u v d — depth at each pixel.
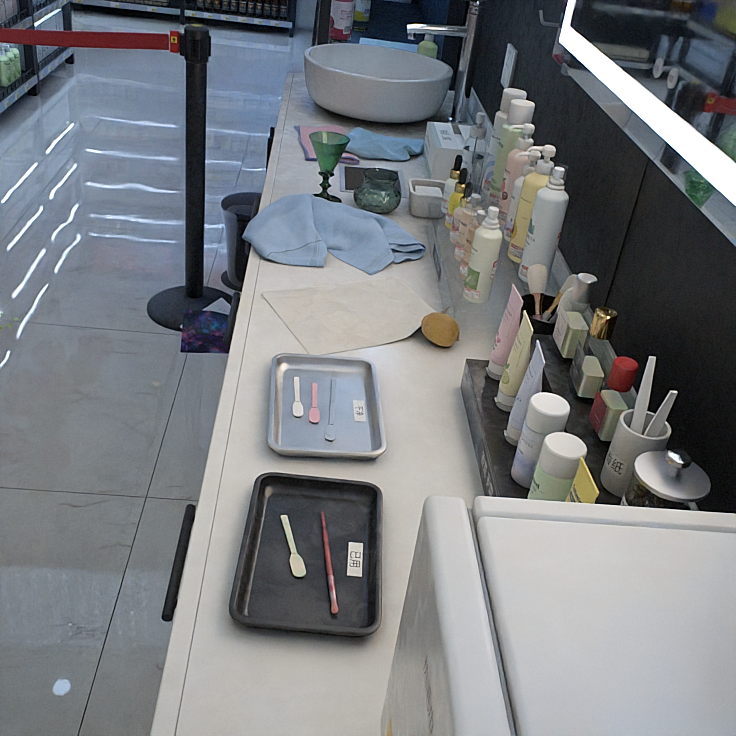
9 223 3.353
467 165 1.728
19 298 2.867
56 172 3.864
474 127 1.704
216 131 4.639
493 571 0.452
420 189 1.632
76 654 1.701
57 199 3.607
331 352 1.160
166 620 0.866
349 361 1.121
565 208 1.158
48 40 2.459
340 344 1.181
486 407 1.010
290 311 1.244
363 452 0.953
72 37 2.461
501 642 0.417
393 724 0.545
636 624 0.431
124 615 1.796
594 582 0.453
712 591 0.457
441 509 0.489
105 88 5.090
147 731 1.577
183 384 2.548
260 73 5.828
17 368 2.518
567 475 0.789
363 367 1.123
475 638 0.412
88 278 3.043
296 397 1.050
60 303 2.870
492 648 0.410
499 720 0.374
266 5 6.855
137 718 1.597
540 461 0.802
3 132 4.232
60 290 2.946
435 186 1.666
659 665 0.410
